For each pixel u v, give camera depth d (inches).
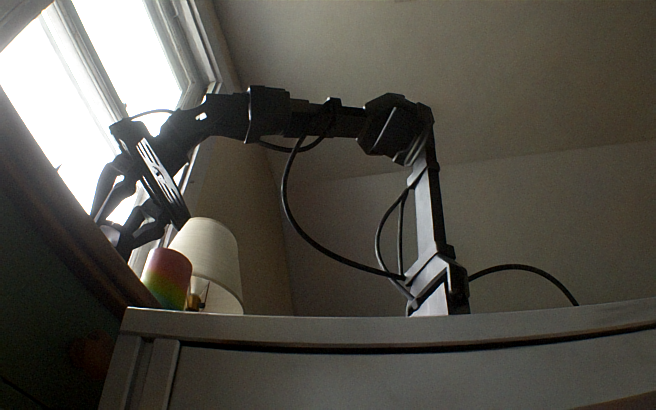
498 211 94.62
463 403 7.02
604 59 73.02
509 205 94.02
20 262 10.45
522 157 92.31
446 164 95.32
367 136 25.17
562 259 93.07
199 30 64.16
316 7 71.06
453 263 18.01
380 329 8.05
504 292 96.36
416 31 73.31
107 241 13.40
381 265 21.39
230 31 74.56
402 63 78.09
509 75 78.10
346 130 24.49
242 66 79.76
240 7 71.25
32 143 10.19
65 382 11.52
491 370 7.38
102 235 13.15
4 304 9.60
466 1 68.48
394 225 99.06
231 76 77.54
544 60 74.96
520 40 72.62
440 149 92.33
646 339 7.29
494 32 72.08
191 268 21.47
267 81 82.04
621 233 89.68
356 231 100.71
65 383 11.51
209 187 63.81
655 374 6.76
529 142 89.42
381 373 7.54
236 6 71.11
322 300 104.04
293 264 104.22
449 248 19.34
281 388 7.43
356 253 101.30
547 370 7.23
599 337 7.55
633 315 7.63
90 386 12.68
